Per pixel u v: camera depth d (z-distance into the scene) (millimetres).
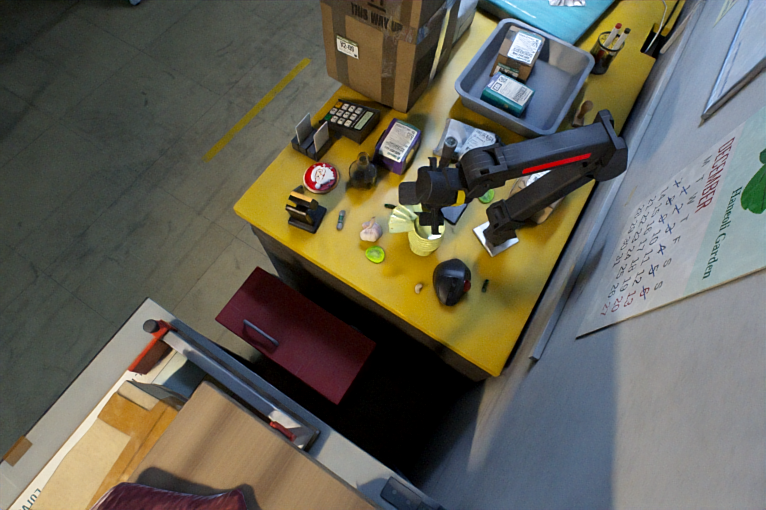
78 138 2059
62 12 2393
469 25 1377
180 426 332
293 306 1213
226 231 1888
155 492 307
